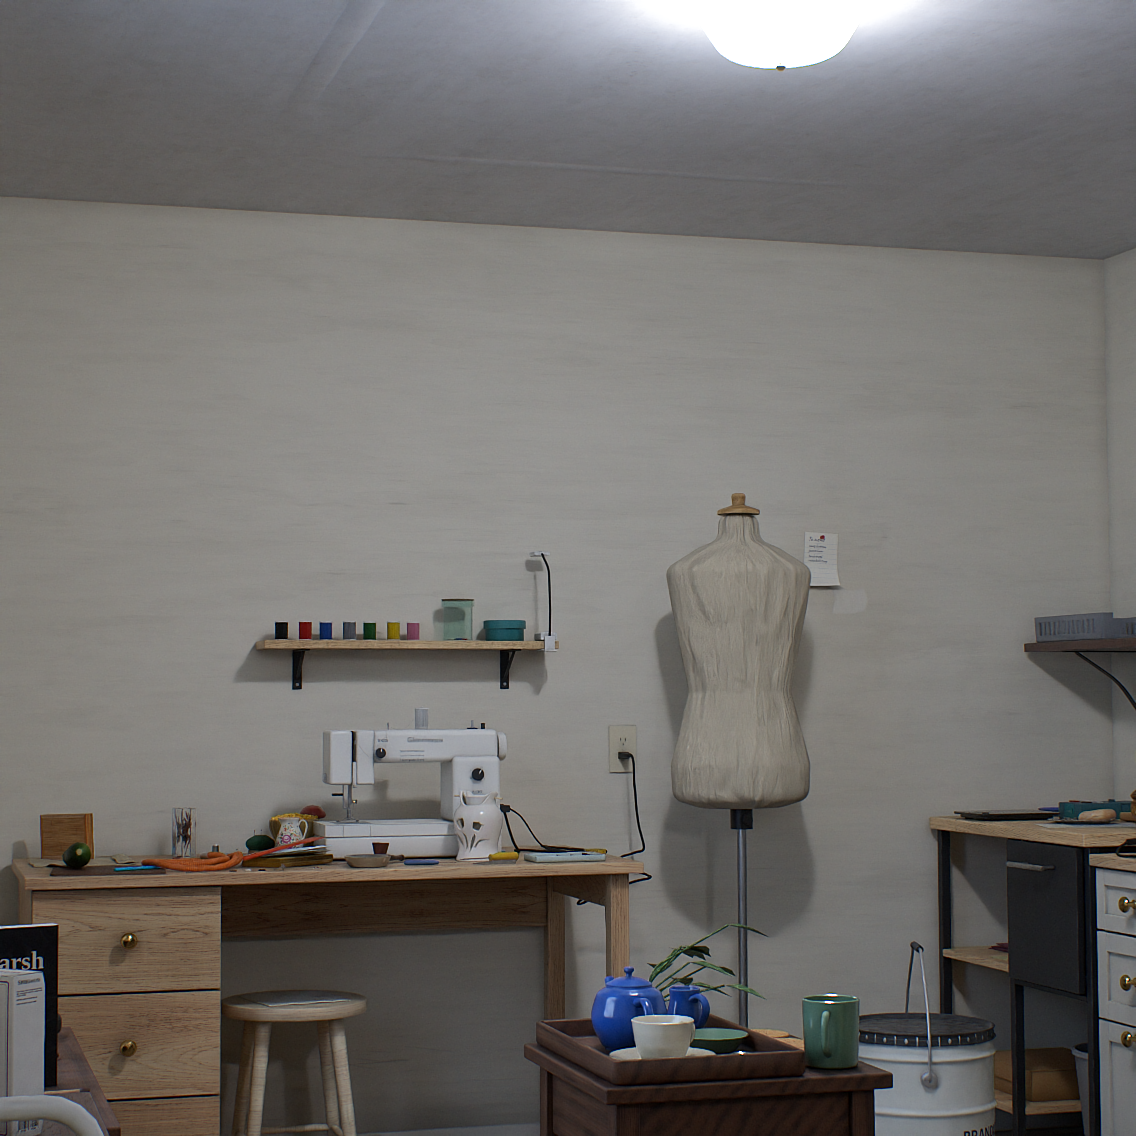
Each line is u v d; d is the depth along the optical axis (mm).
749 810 5218
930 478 5745
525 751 5397
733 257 5627
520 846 5352
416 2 3716
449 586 5368
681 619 5197
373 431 5337
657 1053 3079
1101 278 5921
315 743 5253
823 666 5630
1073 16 3810
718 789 5124
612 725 5463
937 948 5672
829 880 5600
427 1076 5282
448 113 4419
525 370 5454
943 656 5725
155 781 5143
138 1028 4514
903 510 5718
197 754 5174
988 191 5121
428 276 5399
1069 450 5863
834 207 5280
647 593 5509
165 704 5160
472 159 4791
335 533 5297
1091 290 5910
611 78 4176
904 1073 4618
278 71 4119
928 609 5721
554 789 5412
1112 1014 4773
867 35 3913
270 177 4950
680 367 5569
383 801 5291
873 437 5706
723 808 5166
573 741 5432
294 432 5283
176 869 4598
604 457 5498
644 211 5313
